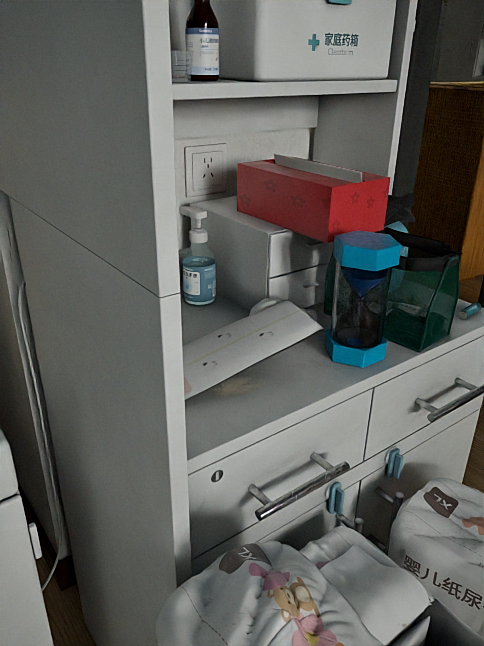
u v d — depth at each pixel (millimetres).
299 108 1008
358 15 792
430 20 1134
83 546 858
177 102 860
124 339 482
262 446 607
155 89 342
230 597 449
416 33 1127
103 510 697
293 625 417
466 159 2442
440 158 2567
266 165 829
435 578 672
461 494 753
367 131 956
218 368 644
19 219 669
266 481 635
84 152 448
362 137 968
